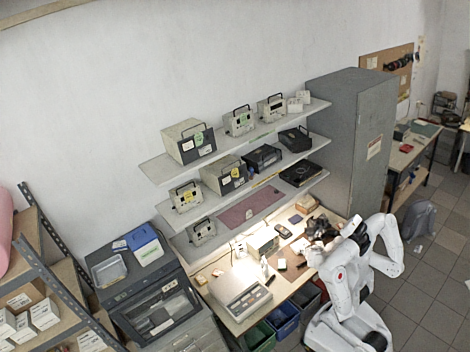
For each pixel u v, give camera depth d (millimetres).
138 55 1136
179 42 1228
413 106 3366
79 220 1253
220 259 1948
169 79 1278
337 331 1755
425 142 2675
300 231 2066
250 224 1675
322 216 2082
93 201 1269
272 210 1751
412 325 1992
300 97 1692
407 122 3106
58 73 953
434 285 2246
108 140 1208
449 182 3404
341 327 1725
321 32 1775
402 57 2639
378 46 2291
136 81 1182
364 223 1339
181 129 1289
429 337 1864
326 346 1692
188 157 1248
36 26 822
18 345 830
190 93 1380
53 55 912
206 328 1446
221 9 1280
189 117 1434
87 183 1217
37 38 844
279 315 2322
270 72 1646
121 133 1236
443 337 1827
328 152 1972
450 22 3116
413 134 2846
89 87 1059
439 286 2223
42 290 1037
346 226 1297
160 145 1392
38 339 859
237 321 1471
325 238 1969
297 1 1541
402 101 3061
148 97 1250
